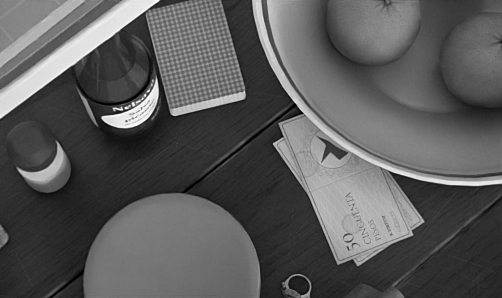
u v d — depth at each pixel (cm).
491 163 80.3
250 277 77.7
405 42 82.3
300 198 85.0
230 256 78.3
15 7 35.8
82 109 87.0
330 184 85.3
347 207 84.7
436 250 84.1
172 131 86.5
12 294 82.8
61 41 38.0
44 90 87.4
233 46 86.6
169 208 79.3
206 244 78.5
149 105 80.1
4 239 83.6
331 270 83.5
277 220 84.5
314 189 85.1
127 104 76.6
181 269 78.0
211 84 85.7
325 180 85.3
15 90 38.1
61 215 84.5
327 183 85.3
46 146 77.5
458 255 83.8
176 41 86.7
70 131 86.5
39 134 77.5
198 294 77.5
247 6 89.6
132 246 78.5
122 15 39.3
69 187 85.2
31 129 77.6
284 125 86.6
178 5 87.6
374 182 85.3
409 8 81.7
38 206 84.7
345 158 85.9
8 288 82.9
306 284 83.1
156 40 86.7
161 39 86.8
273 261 83.6
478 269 83.5
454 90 83.0
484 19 81.3
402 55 84.0
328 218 84.5
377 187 85.2
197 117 86.9
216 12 87.4
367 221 84.4
